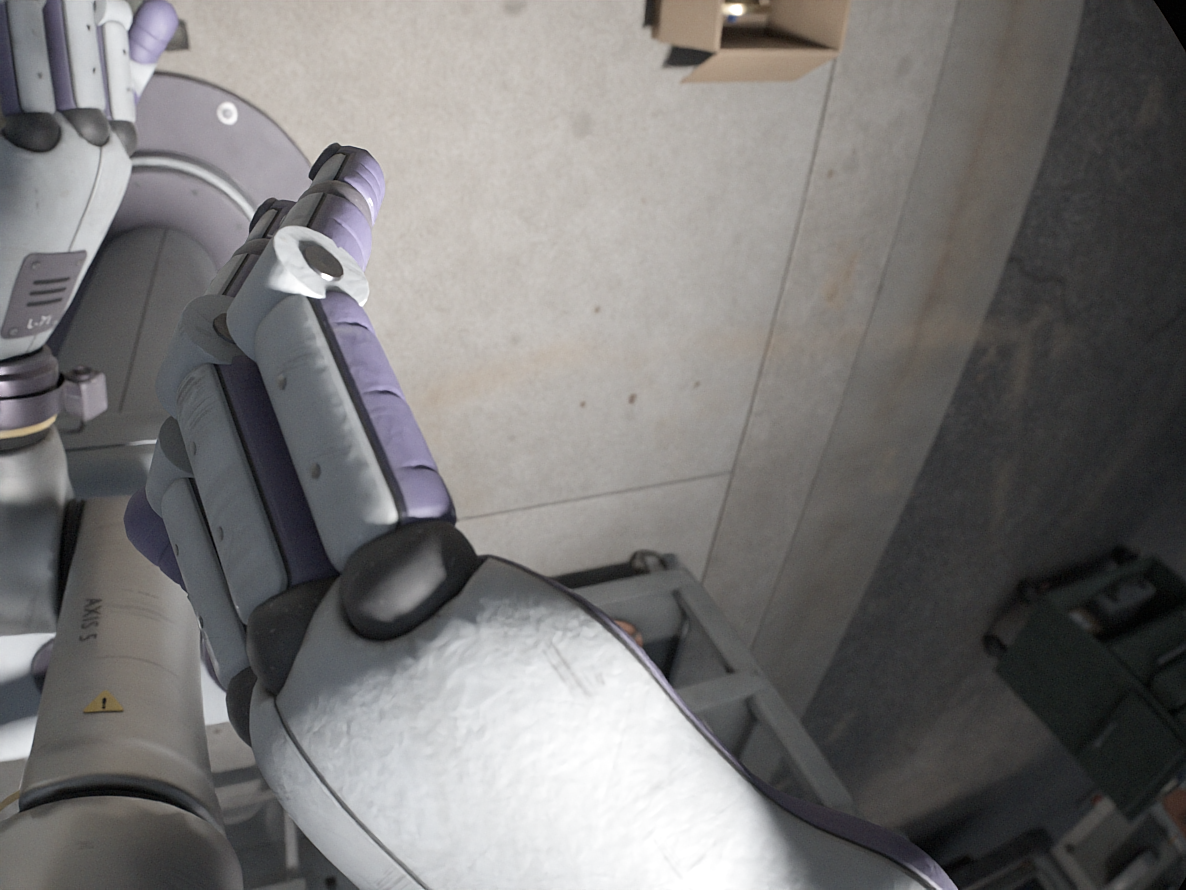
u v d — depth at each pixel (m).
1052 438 2.132
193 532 0.125
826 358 1.638
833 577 2.206
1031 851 4.065
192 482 0.129
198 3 0.925
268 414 0.113
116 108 0.266
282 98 1.028
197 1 0.923
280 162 1.037
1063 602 2.539
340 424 0.092
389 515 0.087
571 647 0.082
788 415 1.707
